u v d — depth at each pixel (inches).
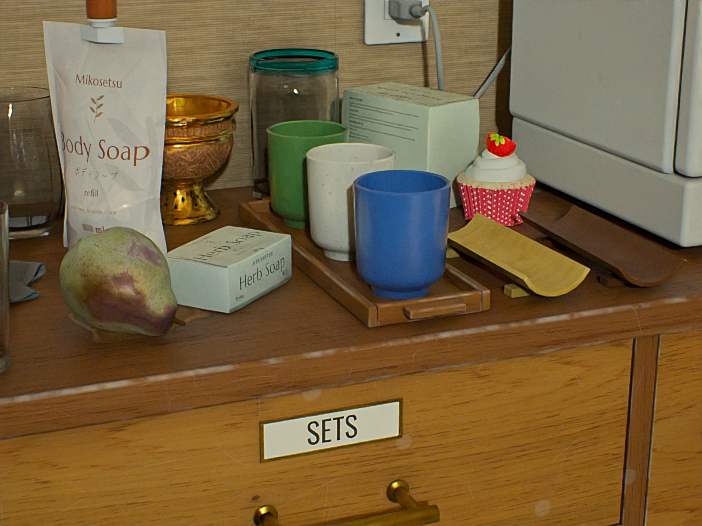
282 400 34.50
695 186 40.41
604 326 37.25
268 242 38.42
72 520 33.19
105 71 39.74
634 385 38.92
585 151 45.53
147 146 39.84
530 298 37.98
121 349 34.13
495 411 37.25
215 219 45.89
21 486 32.39
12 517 32.54
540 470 38.50
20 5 45.71
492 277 39.80
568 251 42.34
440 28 52.12
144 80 39.19
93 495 33.21
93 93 39.94
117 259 33.88
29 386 31.80
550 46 46.66
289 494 35.43
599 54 43.79
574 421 38.45
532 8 47.52
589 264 41.04
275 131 44.35
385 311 35.64
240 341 34.68
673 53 40.06
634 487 40.10
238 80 49.54
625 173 43.38
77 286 33.89
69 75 40.44
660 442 39.97
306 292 38.46
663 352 38.97
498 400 37.18
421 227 36.09
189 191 45.55
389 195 35.74
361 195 36.33
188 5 47.98
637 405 39.19
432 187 37.90
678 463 40.50
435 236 36.46
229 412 34.00
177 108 47.27
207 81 49.09
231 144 45.38
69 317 36.42
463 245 39.80
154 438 33.39
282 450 34.92
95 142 40.02
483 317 36.45
